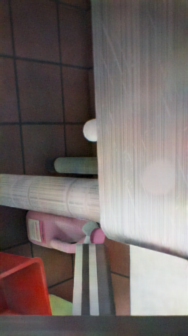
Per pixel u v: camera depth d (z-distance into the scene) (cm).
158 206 24.0
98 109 26.3
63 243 86.1
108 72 24.8
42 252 101.1
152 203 24.4
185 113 21.0
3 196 43.4
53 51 93.2
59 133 99.0
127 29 22.8
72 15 95.9
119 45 23.6
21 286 86.0
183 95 20.8
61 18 93.4
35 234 92.1
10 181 42.4
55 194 35.5
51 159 95.6
